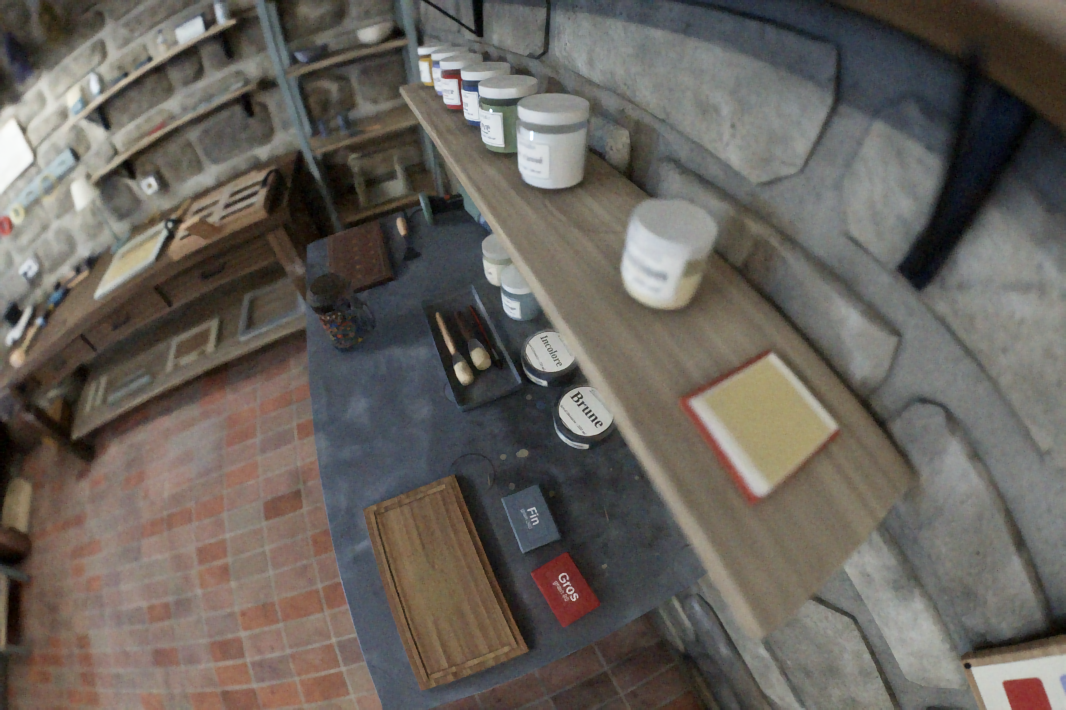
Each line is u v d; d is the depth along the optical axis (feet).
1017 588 0.360
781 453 0.741
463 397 2.283
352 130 4.790
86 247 3.706
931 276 0.553
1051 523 0.315
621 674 3.347
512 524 1.764
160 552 3.692
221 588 3.595
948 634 0.585
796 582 0.595
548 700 3.190
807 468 0.743
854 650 0.982
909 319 0.704
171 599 3.301
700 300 1.064
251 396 5.525
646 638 3.588
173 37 2.656
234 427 5.148
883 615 0.850
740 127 0.938
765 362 0.892
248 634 3.289
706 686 2.864
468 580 1.607
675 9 0.907
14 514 2.560
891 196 0.620
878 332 0.767
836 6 0.514
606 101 1.531
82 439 4.612
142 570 3.431
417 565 1.639
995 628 0.390
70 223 3.207
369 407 2.243
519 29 1.813
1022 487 0.419
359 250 3.121
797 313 1.009
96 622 2.517
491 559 1.723
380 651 1.411
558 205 1.364
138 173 3.697
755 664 1.800
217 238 3.551
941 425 0.638
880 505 0.667
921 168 0.521
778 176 0.922
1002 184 0.352
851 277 0.838
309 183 5.688
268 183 3.998
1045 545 0.319
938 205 0.344
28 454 3.957
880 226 0.680
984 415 0.535
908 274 0.606
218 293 6.147
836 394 0.860
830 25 0.561
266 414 5.326
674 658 3.425
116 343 5.251
